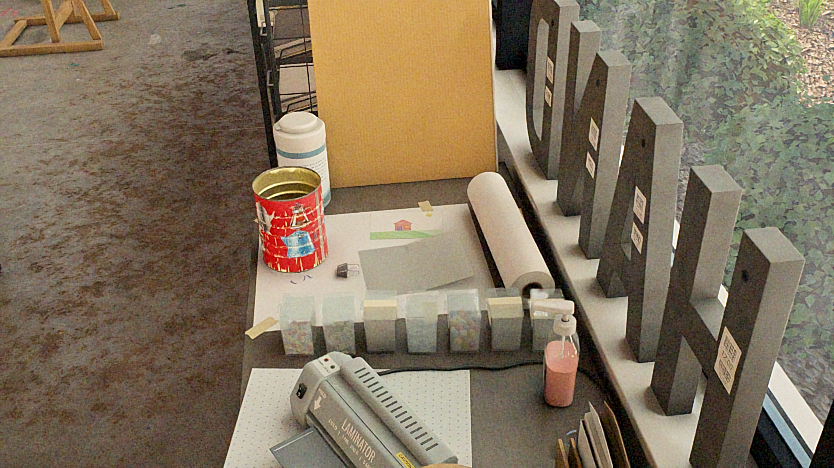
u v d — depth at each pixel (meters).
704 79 3.731
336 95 1.807
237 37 5.099
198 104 4.287
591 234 1.492
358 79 1.805
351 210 1.771
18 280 3.035
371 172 1.850
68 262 3.123
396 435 1.118
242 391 1.323
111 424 2.426
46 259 3.143
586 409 1.272
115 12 5.414
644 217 1.209
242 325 2.789
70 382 2.578
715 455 1.040
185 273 3.046
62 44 4.943
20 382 2.584
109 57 4.870
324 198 1.769
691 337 1.080
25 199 3.521
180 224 3.327
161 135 3.998
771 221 2.555
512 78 2.228
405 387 1.317
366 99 1.815
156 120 4.139
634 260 1.267
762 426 1.110
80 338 2.753
